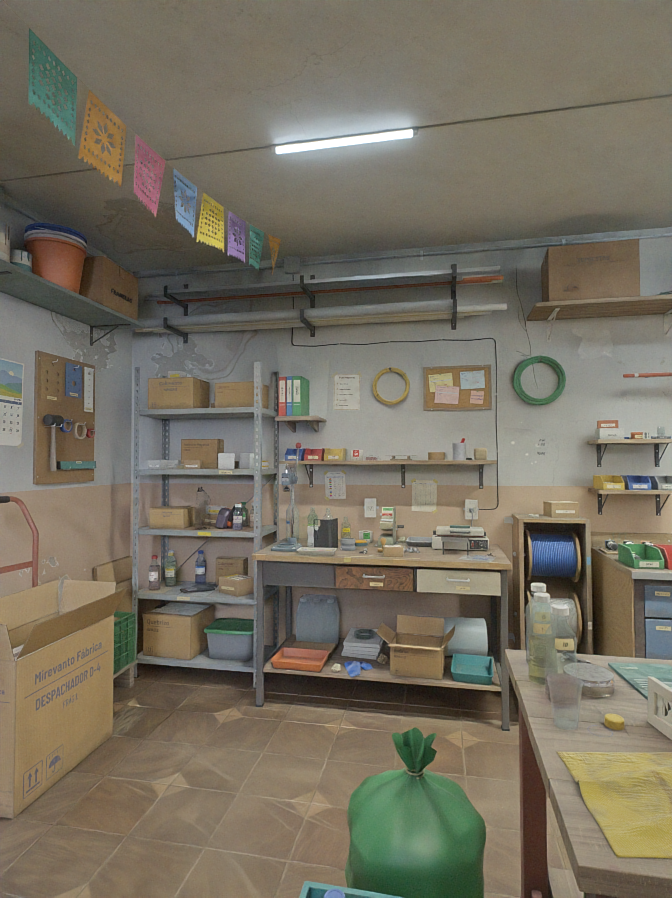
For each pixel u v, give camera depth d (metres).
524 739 1.369
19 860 1.689
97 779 2.116
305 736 2.441
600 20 1.551
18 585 2.607
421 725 2.540
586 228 2.950
